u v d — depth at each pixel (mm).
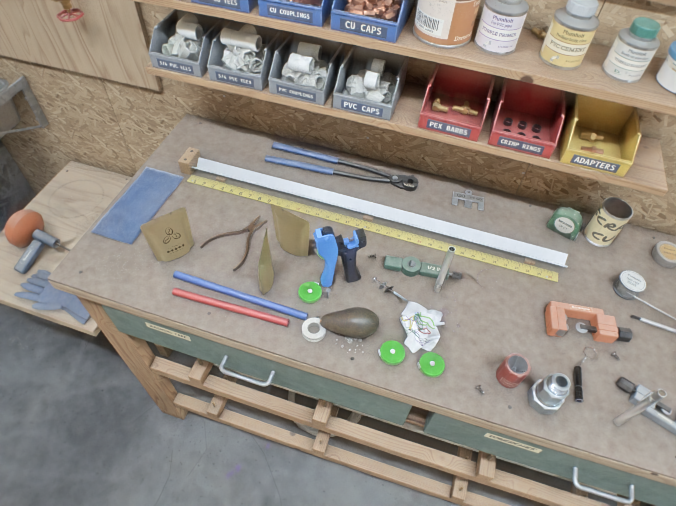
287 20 893
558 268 1096
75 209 1596
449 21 820
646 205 1141
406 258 1068
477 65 841
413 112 1018
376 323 930
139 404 1736
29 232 1433
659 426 879
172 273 1039
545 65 842
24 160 1844
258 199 1181
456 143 980
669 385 931
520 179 1200
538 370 939
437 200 1211
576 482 907
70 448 1630
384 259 1089
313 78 996
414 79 1081
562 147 950
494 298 1038
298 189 1195
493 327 994
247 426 1531
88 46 1274
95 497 1541
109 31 1214
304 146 1312
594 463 884
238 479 1599
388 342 950
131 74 1305
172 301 996
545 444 875
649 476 847
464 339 974
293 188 1197
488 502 1425
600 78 826
